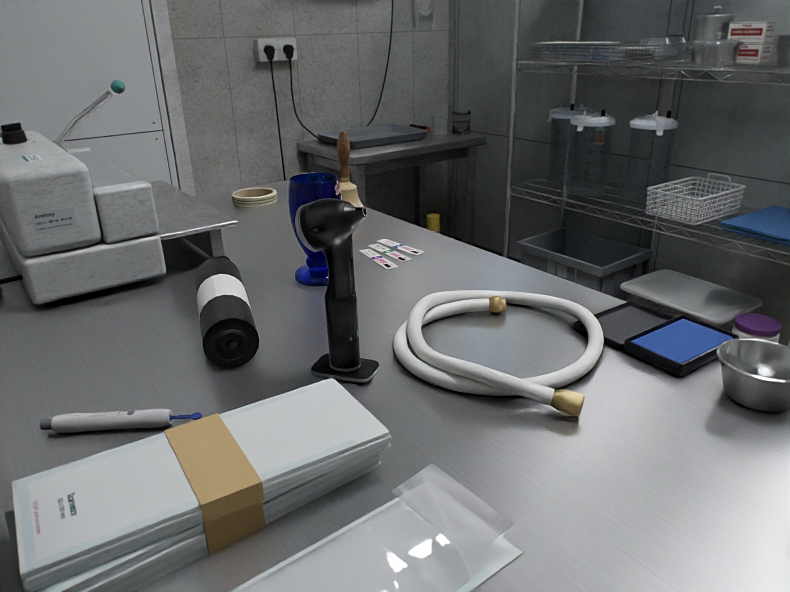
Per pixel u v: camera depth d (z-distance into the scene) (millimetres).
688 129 2153
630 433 565
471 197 2790
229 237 1130
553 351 709
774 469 515
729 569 423
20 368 703
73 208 825
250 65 2462
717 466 521
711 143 2101
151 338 764
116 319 817
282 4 2463
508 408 606
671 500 485
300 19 2525
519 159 2816
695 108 2116
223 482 448
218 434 501
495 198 3003
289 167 2695
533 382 621
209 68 2374
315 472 475
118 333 779
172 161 1772
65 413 617
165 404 627
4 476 531
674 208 2010
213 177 2512
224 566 436
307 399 548
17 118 1525
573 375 637
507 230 2440
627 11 2226
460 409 607
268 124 2580
